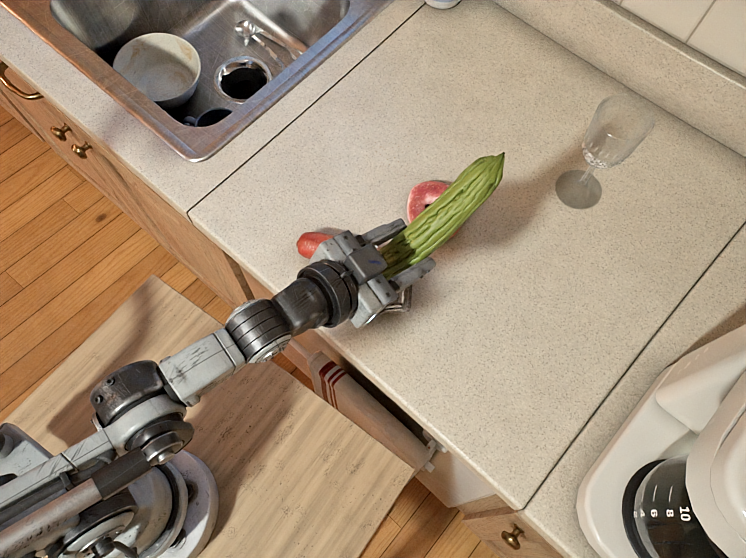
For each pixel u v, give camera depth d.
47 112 1.349
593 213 0.904
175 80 1.215
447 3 1.034
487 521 1.195
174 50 1.203
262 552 0.728
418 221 0.566
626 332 0.835
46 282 1.825
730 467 0.444
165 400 0.443
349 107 0.970
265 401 0.794
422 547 1.569
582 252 0.880
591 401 0.798
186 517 0.699
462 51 1.016
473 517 1.323
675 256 0.879
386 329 0.830
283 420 0.785
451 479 1.158
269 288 0.870
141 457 0.397
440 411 0.789
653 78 0.947
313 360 1.030
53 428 0.779
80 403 0.791
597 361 0.818
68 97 0.963
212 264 1.332
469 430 0.780
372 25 1.033
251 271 0.871
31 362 1.735
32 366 1.731
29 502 0.404
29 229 1.889
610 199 0.913
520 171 0.930
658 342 0.830
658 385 0.768
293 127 0.953
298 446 0.774
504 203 0.908
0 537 0.366
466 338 0.827
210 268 1.393
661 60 0.918
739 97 0.880
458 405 0.792
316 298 0.492
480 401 0.795
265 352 0.463
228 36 1.269
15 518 0.476
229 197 0.904
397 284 0.546
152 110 0.956
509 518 1.010
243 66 1.256
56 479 0.417
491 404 0.793
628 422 0.757
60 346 1.753
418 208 0.876
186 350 0.453
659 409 0.752
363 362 0.811
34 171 1.966
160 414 0.435
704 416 0.696
